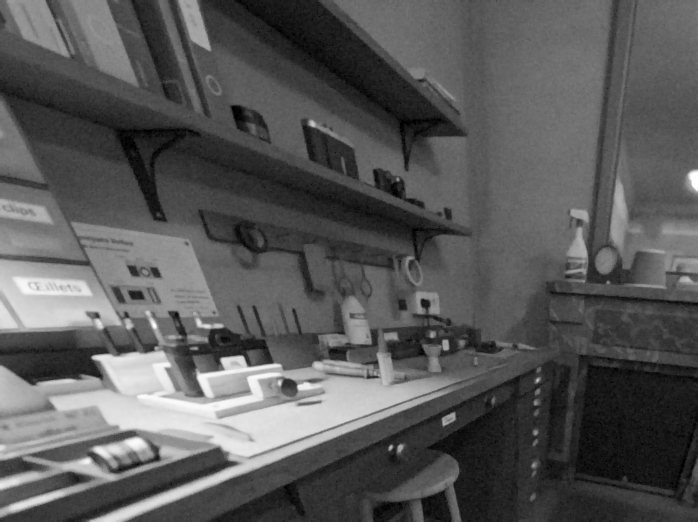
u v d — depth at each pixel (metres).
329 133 0.833
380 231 1.207
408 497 0.866
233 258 0.816
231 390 0.535
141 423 0.456
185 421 0.473
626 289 1.492
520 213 1.706
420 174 1.336
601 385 1.813
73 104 0.526
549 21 1.369
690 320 1.516
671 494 2.014
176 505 0.321
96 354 0.630
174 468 0.336
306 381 0.708
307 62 0.885
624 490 2.061
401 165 1.239
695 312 1.501
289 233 0.861
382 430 0.563
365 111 1.065
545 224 1.700
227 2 0.720
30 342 0.573
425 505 1.632
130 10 0.507
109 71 0.487
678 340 1.566
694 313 1.504
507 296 1.910
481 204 1.732
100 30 0.473
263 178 0.836
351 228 1.097
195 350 0.499
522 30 1.401
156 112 0.530
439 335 1.048
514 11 1.381
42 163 0.551
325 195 0.950
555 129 1.520
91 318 0.507
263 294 0.893
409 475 0.942
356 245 1.109
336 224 1.046
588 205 1.619
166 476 0.331
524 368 1.154
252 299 0.871
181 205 0.713
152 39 0.550
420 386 0.741
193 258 0.747
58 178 0.567
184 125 0.569
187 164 0.710
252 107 0.794
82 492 0.281
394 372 0.784
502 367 1.035
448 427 0.806
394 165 1.209
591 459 2.047
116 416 0.471
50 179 0.561
